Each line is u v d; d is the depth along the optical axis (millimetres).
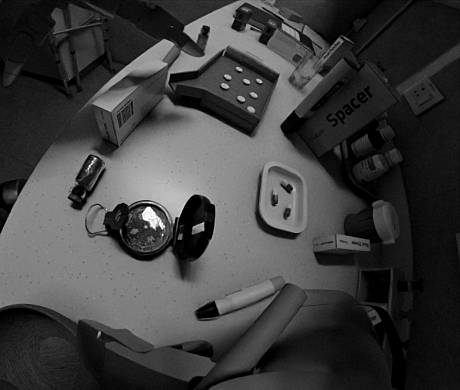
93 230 159
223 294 191
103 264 155
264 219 216
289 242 240
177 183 205
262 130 279
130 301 156
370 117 203
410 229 278
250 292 178
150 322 157
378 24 477
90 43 889
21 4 346
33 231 132
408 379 169
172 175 206
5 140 727
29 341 95
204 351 113
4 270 108
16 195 261
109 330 64
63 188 155
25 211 132
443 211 226
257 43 386
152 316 159
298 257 239
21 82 822
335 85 194
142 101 180
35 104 860
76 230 152
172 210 196
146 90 173
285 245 237
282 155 280
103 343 56
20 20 52
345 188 325
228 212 219
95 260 153
